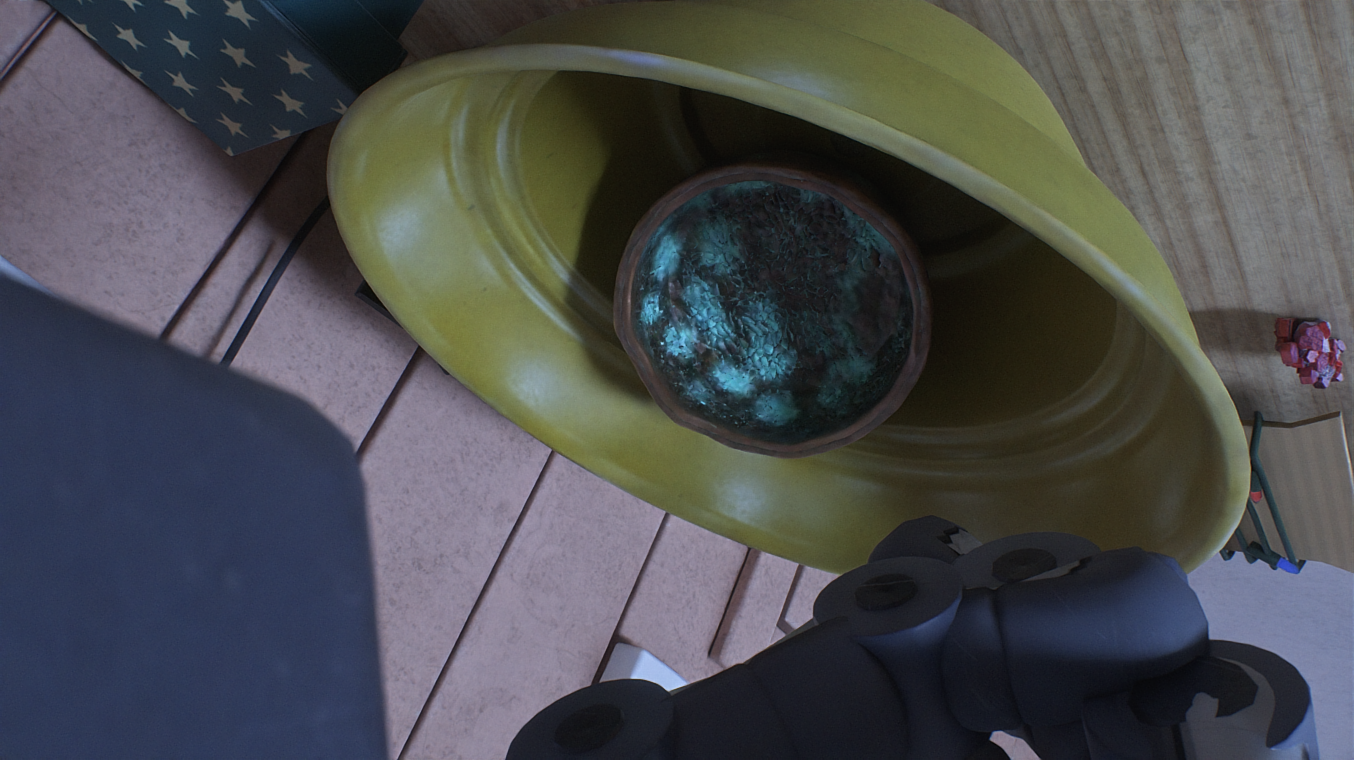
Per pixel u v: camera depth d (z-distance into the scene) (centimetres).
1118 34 35.6
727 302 48.7
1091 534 41.8
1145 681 10.4
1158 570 10.8
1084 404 41.2
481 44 49.6
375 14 42.5
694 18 28.5
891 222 41.4
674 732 10.5
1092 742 10.1
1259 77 34.7
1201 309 45.4
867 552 50.2
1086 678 10.5
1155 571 10.8
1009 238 44.8
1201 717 9.6
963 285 47.6
